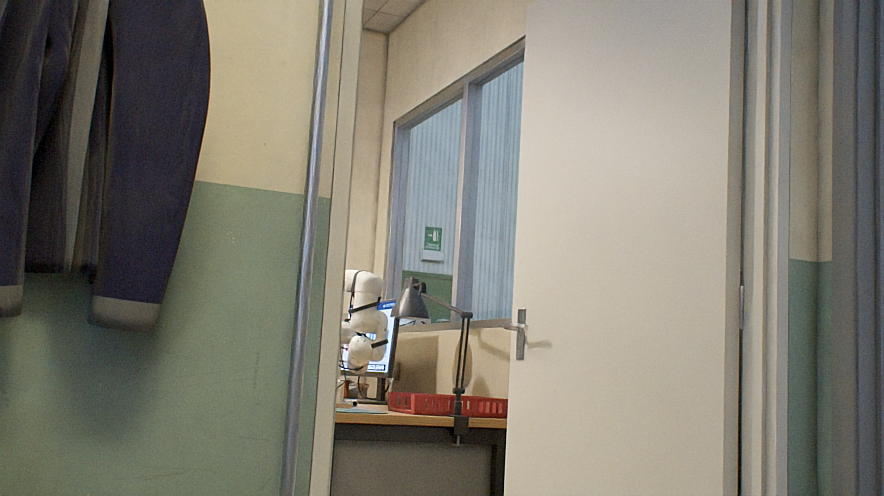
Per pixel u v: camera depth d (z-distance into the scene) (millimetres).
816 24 2045
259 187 1526
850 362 1861
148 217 1366
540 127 2799
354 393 4261
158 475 1422
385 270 4527
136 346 1428
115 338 1417
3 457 1343
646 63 2353
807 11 2039
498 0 3611
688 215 2143
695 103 2164
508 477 2748
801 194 1982
